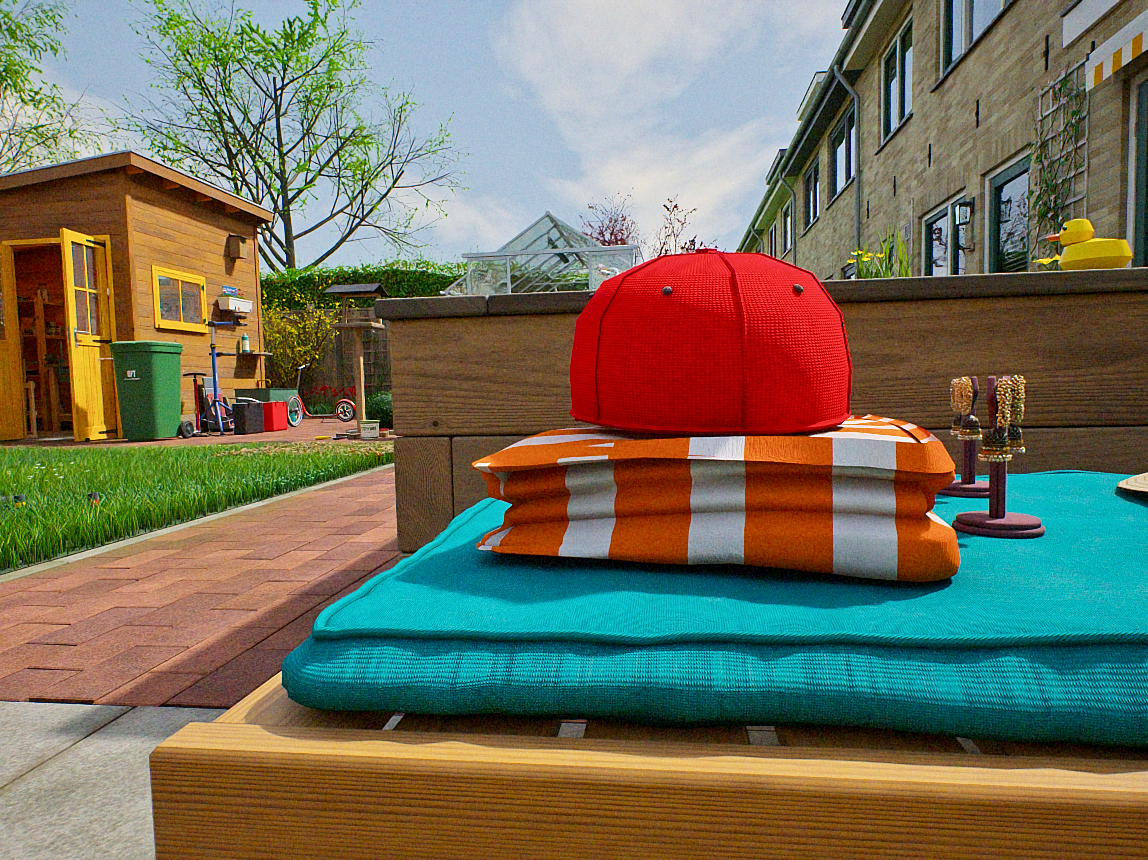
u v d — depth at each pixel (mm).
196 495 2660
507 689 303
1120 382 972
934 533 343
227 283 9113
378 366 12476
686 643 307
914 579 344
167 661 1184
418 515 1115
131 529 2266
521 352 1077
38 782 819
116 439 7475
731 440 379
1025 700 277
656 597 349
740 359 389
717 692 289
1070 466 988
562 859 278
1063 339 978
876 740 301
